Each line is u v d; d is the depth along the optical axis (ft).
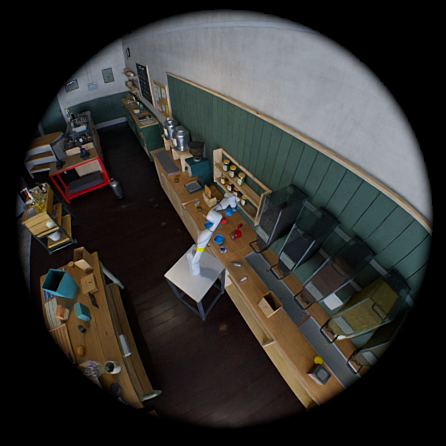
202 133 7.310
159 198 12.019
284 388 5.790
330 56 2.428
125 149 16.204
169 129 8.810
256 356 6.536
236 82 4.577
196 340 6.864
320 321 4.768
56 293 4.440
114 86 17.663
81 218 10.714
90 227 10.287
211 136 6.753
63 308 4.567
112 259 9.015
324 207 3.714
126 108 16.724
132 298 7.813
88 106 17.476
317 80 2.836
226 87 5.013
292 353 4.265
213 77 5.319
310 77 2.915
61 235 9.242
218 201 7.757
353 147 2.831
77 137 10.395
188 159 7.298
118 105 19.188
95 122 18.980
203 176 7.718
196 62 5.733
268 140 4.348
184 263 6.035
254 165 5.220
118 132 18.670
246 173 5.653
